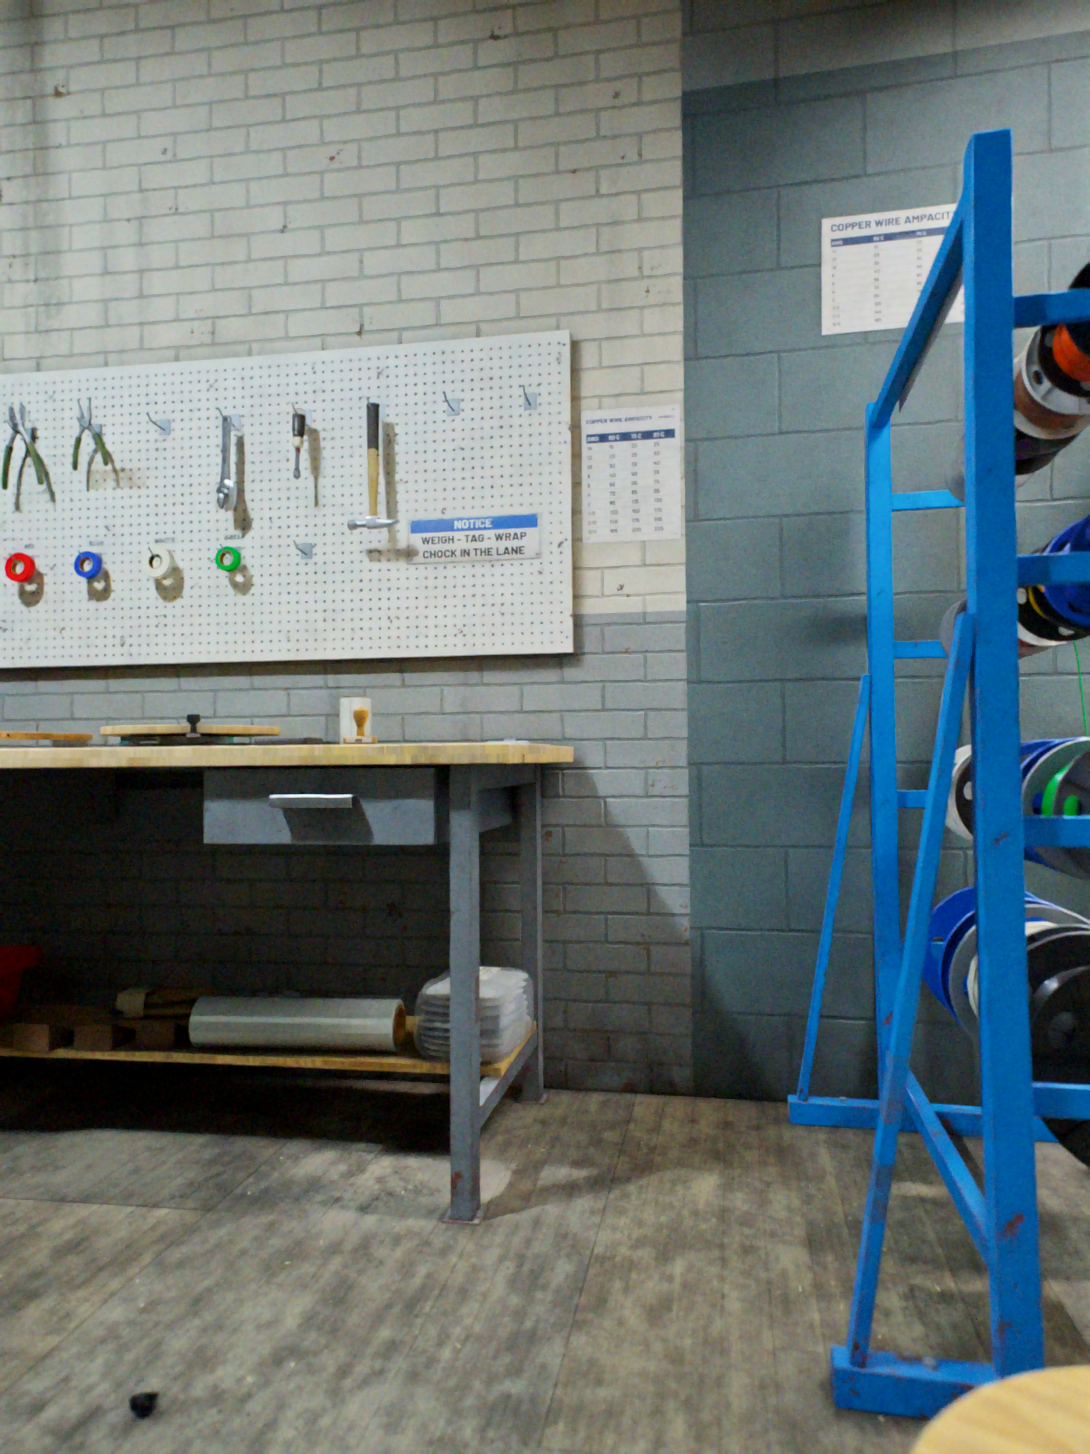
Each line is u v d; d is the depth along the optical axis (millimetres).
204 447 2749
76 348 2863
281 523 2701
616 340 2578
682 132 2564
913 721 2415
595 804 2550
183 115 2823
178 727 2117
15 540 2846
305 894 2686
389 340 2692
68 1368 1425
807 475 2479
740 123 2538
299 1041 2175
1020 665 2376
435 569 2617
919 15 2468
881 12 2484
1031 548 2380
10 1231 1835
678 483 2536
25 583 2836
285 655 2687
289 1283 1630
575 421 2591
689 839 2503
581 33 2621
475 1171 1849
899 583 2431
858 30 2493
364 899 2655
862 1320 1318
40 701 2849
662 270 2562
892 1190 1956
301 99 2759
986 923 1300
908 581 2428
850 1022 2420
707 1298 1573
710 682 2506
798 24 2520
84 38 2885
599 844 2545
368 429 2604
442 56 2689
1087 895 2334
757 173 2526
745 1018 2465
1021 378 1657
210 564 2735
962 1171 1604
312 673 2703
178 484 2760
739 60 2544
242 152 2787
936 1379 1297
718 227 2540
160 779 2774
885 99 2476
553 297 2613
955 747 1319
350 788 1882
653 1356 1426
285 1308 1558
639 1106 2417
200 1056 2198
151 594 2764
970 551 1341
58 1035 2269
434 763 1823
